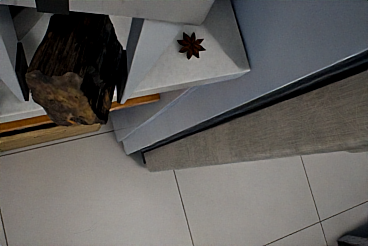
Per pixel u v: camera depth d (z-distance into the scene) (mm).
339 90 333
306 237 1422
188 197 1274
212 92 487
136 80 167
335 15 265
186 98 582
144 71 159
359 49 252
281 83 342
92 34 173
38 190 1102
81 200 1142
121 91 179
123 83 171
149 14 96
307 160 1495
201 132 666
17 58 151
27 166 1103
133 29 148
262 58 362
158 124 768
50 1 86
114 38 198
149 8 94
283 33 324
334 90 339
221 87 459
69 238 1108
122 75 168
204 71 360
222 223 1303
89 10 92
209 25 372
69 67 159
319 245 1438
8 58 137
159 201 1233
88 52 166
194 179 1296
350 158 1583
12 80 154
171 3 93
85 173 1162
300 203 1442
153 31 130
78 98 165
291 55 320
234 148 556
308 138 389
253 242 1334
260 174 1400
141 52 143
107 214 1163
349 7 252
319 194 1485
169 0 92
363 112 313
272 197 1400
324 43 281
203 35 367
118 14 95
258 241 1342
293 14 306
